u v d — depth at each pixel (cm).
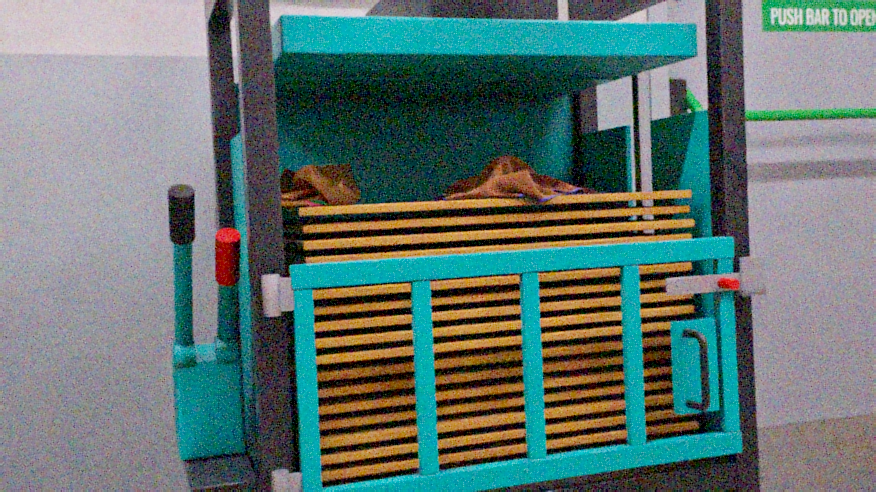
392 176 167.4
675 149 146.9
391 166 167.3
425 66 132.8
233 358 128.6
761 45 216.4
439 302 126.0
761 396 218.4
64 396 159.8
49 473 159.4
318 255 124.7
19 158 156.8
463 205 126.3
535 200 128.9
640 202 157.4
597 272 133.1
